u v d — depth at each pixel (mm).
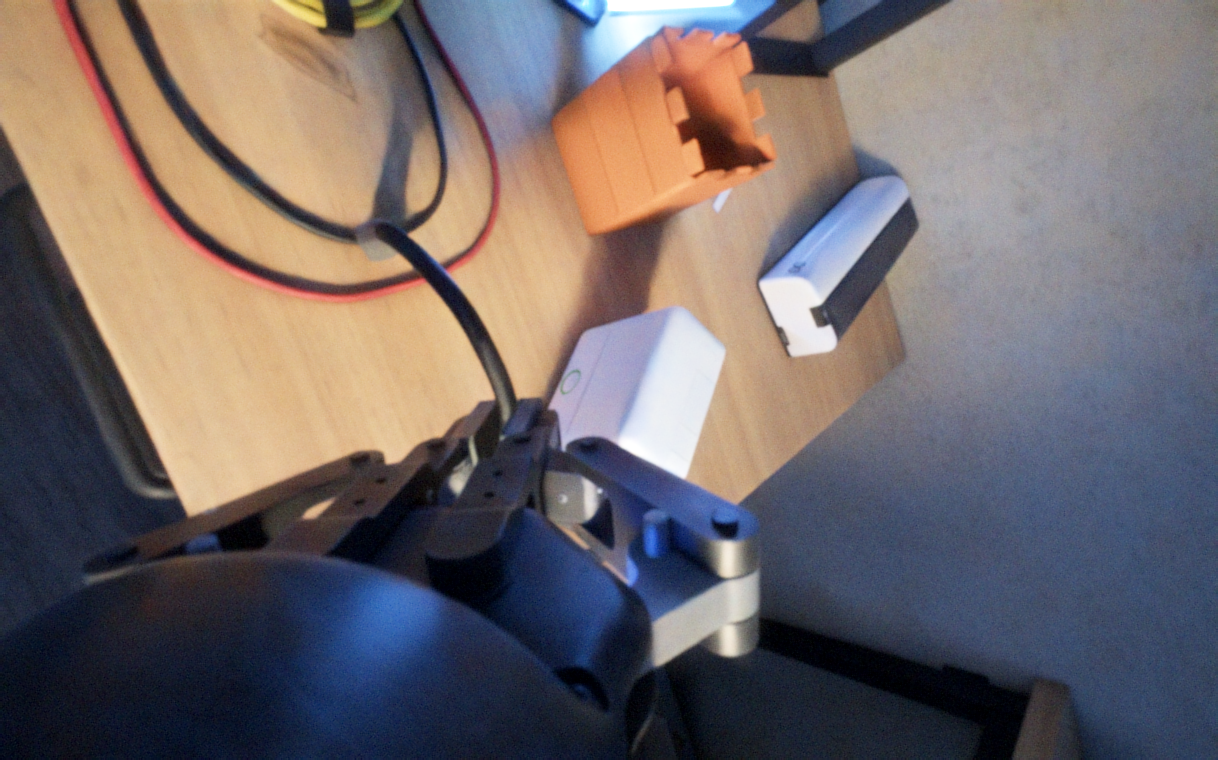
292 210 216
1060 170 458
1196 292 425
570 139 296
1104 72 421
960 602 654
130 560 98
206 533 105
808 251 428
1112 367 477
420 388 242
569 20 321
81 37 180
